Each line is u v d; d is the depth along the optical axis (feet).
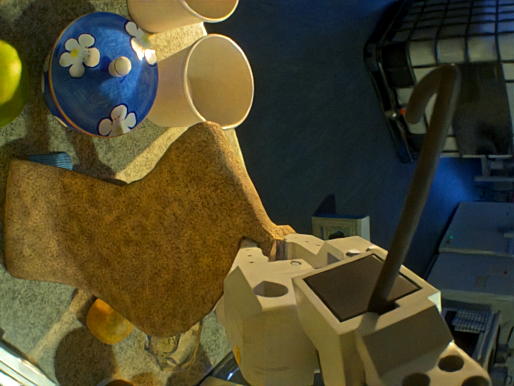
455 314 10.967
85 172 1.207
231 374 1.743
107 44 0.970
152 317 0.914
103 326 1.124
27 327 1.055
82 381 1.192
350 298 0.375
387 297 0.337
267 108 6.575
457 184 16.184
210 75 1.424
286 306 0.453
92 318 1.139
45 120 1.090
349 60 8.646
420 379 0.294
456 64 7.947
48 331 1.110
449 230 14.429
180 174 0.803
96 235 0.996
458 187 16.339
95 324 1.131
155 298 0.917
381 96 9.939
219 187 0.766
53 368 1.114
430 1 10.123
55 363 1.121
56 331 1.131
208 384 1.576
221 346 1.687
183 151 0.799
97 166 1.239
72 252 1.023
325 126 7.916
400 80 9.110
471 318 10.332
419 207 0.276
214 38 1.236
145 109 1.117
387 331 0.322
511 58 7.234
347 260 0.445
